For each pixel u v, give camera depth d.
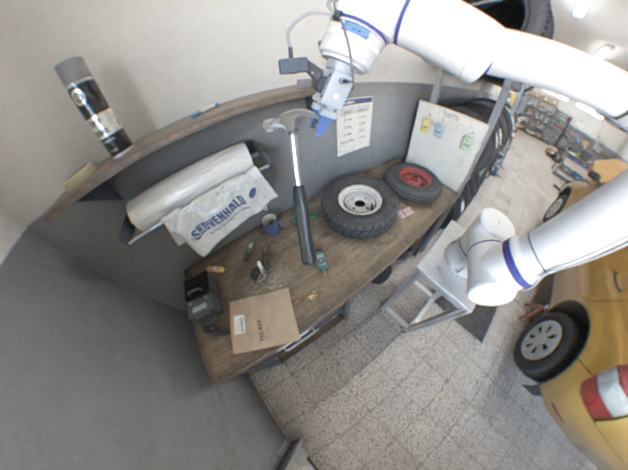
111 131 0.197
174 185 0.390
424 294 1.474
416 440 0.689
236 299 0.622
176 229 0.396
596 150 3.637
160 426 0.239
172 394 0.379
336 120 0.794
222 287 0.651
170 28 0.207
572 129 4.372
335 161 0.975
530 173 3.146
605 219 0.145
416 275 0.732
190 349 0.669
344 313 1.117
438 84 0.814
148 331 0.479
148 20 0.160
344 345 1.213
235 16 0.284
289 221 0.903
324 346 1.207
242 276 0.692
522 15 0.433
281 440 0.665
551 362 0.528
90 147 0.218
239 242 0.812
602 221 0.151
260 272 0.693
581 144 4.269
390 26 0.157
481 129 0.730
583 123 3.800
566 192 1.586
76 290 0.238
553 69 0.138
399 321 1.212
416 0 0.117
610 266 0.473
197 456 0.249
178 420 0.313
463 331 1.206
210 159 0.447
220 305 0.574
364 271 0.719
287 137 0.694
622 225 0.117
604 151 3.402
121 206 0.363
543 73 0.155
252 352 0.493
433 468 0.525
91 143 0.216
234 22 0.295
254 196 0.548
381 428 0.777
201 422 0.388
